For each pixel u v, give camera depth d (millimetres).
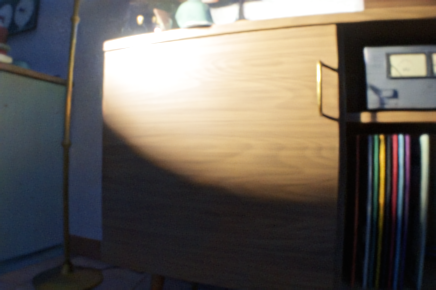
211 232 662
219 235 655
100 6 1393
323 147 589
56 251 1318
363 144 702
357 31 622
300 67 610
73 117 1417
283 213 610
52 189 1302
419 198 590
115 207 753
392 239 572
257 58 642
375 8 596
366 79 637
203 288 1090
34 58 1546
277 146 620
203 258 666
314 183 592
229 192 651
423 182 566
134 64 749
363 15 565
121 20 1342
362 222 680
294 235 601
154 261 709
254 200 632
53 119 1310
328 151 585
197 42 692
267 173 625
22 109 1155
